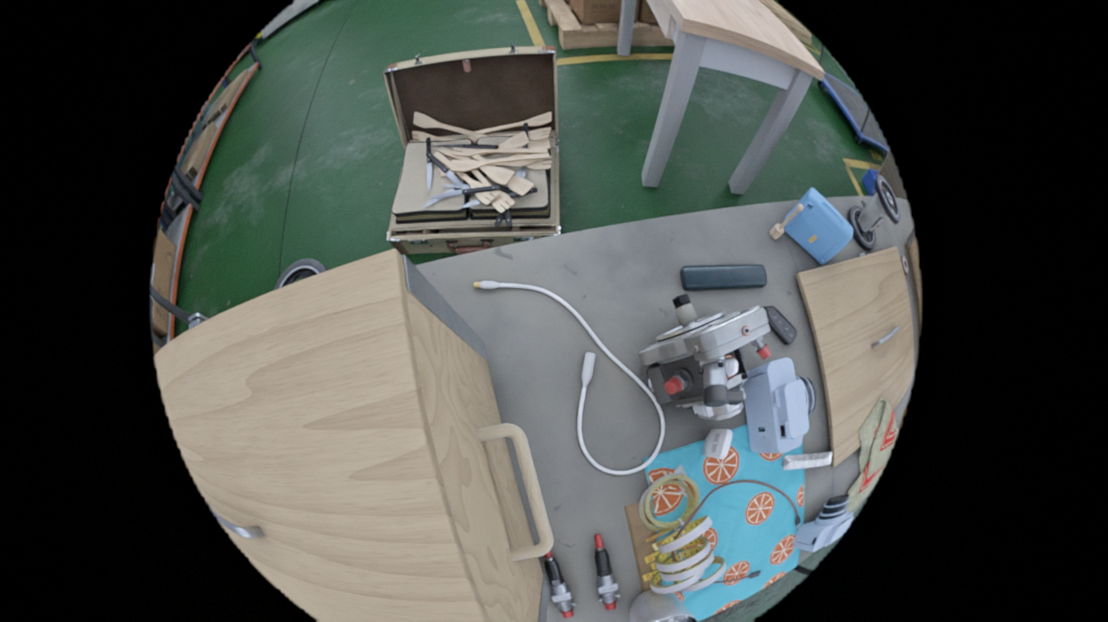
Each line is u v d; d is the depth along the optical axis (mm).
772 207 615
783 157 1346
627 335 563
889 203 437
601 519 486
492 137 1210
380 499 188
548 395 545
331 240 1331
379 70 1633
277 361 215
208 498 177
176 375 215
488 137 1212
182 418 202
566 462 515
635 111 1430
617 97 1458
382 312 220
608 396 539
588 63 1536
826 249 529
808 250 571
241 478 189
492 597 195
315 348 216
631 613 397
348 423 202
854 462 455
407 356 212
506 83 1113
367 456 196
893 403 450
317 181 1428
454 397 287
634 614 381
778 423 420
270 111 1666
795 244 591
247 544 168
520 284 591
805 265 578
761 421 460
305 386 209
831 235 500
